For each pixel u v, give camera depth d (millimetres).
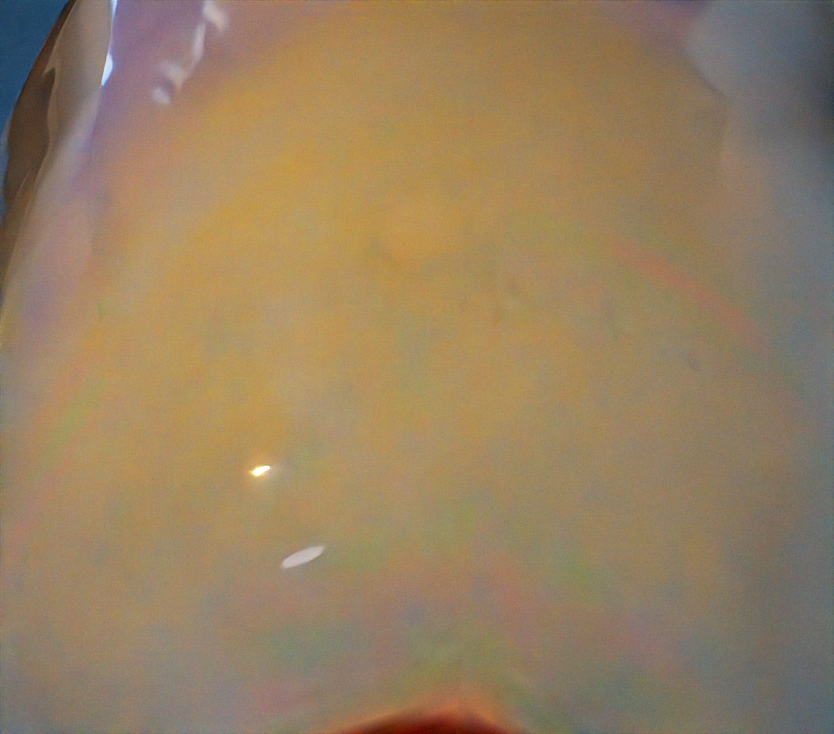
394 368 120
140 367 125
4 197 157
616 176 129
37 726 124
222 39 142
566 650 119
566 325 122
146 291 127
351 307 122
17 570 126
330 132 130
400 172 127
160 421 123
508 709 119
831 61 156
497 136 129
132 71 147
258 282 124
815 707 122
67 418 126
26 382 131
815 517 124
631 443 120
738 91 140
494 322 121
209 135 134
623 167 129
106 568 122
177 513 121
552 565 119
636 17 142
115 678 121
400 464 119
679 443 121
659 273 125
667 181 130
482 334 121
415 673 119
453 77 133
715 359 124
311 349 121
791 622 122
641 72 136
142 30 152
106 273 131
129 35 154
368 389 120
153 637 120
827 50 157
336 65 135
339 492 119
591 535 119
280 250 125
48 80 165
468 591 118
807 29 156
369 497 119
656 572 119
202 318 124
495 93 132
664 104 135
